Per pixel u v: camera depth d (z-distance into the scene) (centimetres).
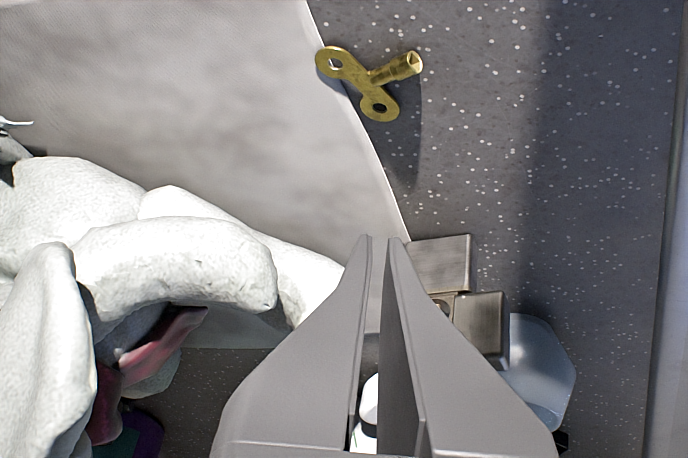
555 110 36.3
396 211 43.5
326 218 44.9
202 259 39.0
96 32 36.4
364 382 60.2
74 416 29.6
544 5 32.1
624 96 35.1
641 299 46.8
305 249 46.6
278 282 44.9
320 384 14.1
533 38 33.4
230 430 12.8
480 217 43.1
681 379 52.8
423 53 34.9
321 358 14.8
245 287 39.9
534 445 13.2
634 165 38.3
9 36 37.4
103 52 37.4
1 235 40.2
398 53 35.1
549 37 33.3
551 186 40.3
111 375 39.8
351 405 13.7
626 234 42.4
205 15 34.8
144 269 38.3
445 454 12.8
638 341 50.4
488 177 40.5
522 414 13.9
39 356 30.5
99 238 38.4
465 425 13.5
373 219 44.3
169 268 38.7
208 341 58.4
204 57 36.7
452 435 13.2
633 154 37.8
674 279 44.2
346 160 40.8
